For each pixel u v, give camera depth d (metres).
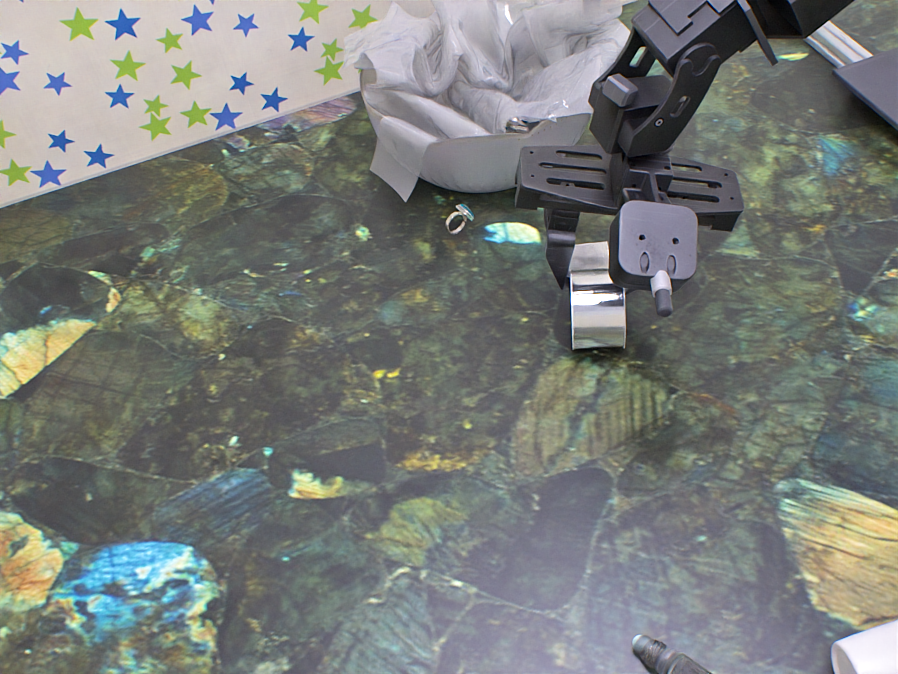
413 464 0.681
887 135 0.840
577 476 0.658
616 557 0.616
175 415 0.737
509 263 0.797
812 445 0.651
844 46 0.896
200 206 0.895
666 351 0.718
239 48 0.903
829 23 0.922
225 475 0.695
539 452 0.674
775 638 0.570
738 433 0.664
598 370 0.714
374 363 0.746
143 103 0.908
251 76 0.928
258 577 0.639
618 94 0.557
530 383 0.714
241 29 0.890
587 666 0.573
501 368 0.727
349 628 0.608
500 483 0.662
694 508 0.632
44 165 0.916
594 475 0.657
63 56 0.849
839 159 0.828
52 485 0.709
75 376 0.776
